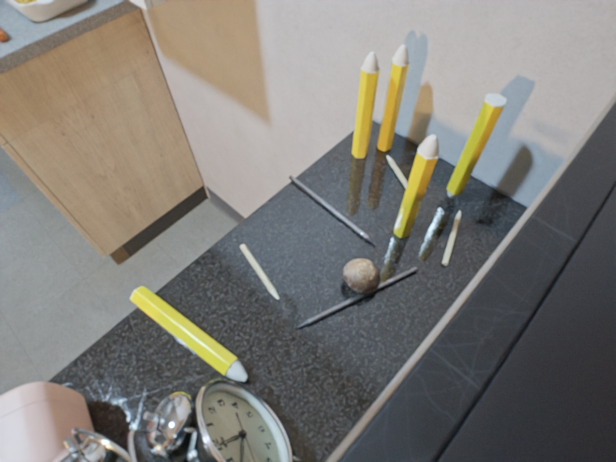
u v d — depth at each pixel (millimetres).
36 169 1070
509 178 558
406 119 627
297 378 434
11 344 1374
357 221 554
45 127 1024
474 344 180
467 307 190
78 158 1150
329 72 683
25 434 311
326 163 620
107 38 1015
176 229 1651
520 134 502
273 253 527
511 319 186
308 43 673
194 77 1074
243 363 444
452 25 474
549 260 204
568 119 446
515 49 439
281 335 462
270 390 427
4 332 1401
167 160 1426
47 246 1615
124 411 416
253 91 903
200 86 1084
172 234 1637
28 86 936
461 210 562
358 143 597
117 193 1337
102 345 458
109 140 1196
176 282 505
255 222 557
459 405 165
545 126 471
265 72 820
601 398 165
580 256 205
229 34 823
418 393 168
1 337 1390
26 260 1577
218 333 465
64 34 921
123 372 440
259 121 974
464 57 490
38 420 322
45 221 1690
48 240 1632
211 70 980
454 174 528
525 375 171
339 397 421
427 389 169
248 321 473
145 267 1549
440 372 173
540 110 463
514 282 198
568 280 197
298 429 404
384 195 580
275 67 785
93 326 1411
